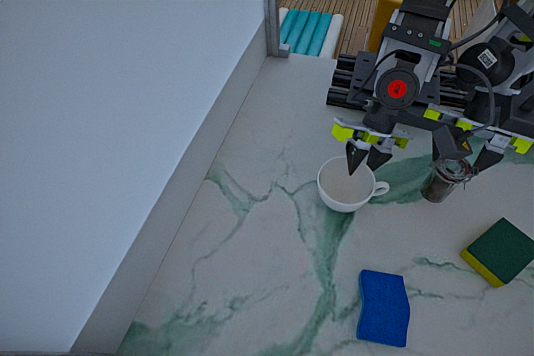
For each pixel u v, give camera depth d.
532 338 0.429
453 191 0.567
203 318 0.455
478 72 0.381
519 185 0.570
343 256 0.503
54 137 0.264
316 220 0.542
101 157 0.322
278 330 0.443
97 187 0.326
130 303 0.440
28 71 0.231
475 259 0.469
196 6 0.433
